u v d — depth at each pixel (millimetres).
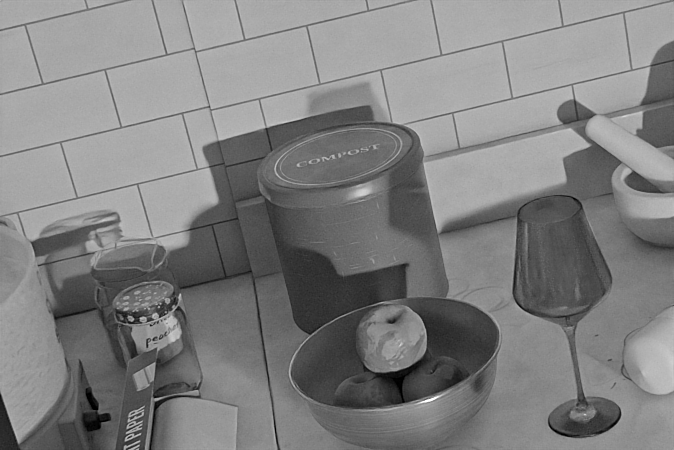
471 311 1766
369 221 1879
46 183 2079
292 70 2050
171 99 2052
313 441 1766
